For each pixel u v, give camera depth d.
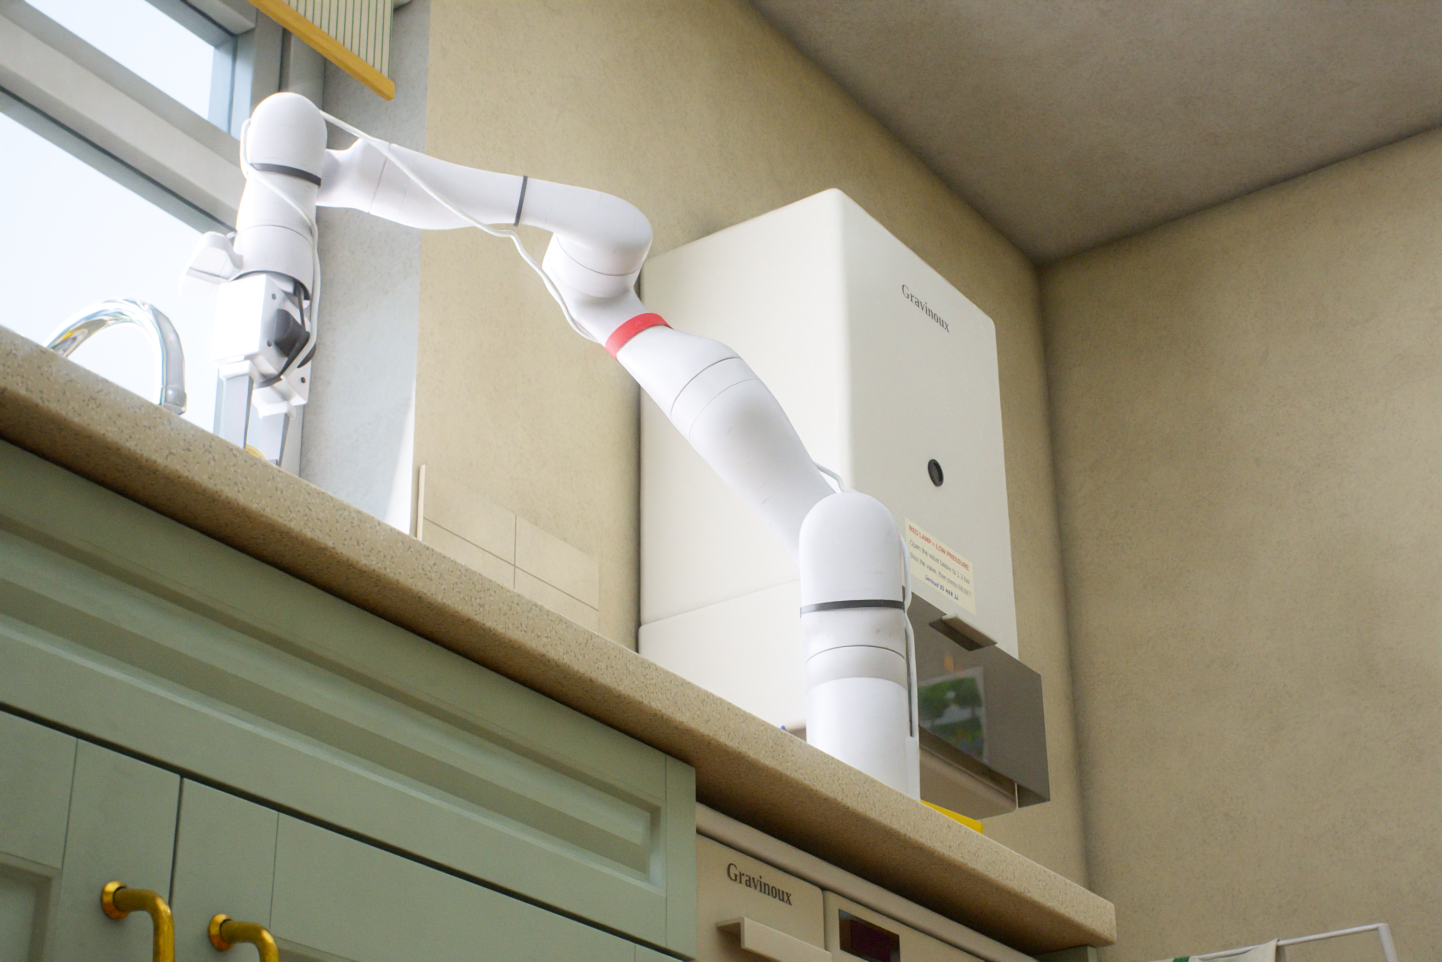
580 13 3.137
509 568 2.680
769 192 3.449
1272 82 3.759
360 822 1.502
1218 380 3.936
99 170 2.649
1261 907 3.577
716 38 3.434
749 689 2.743
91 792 1.329
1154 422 3.975
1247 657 3.731
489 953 1.574
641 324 2.405
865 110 3.789
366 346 2.706
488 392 2.749
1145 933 3.664
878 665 2.180
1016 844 3.571
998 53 3.672
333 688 1.521
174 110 2.695
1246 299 3.961
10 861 1.274
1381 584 3.653
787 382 2.874
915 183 3.877
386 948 1.493
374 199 2.367
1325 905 3.524
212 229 2.755
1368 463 3.736
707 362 2.336
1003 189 3.998
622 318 2.423
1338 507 3.737
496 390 2.763
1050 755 3.748
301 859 1.451
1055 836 3.688
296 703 1.484
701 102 3.348
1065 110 3.807
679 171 3.247
